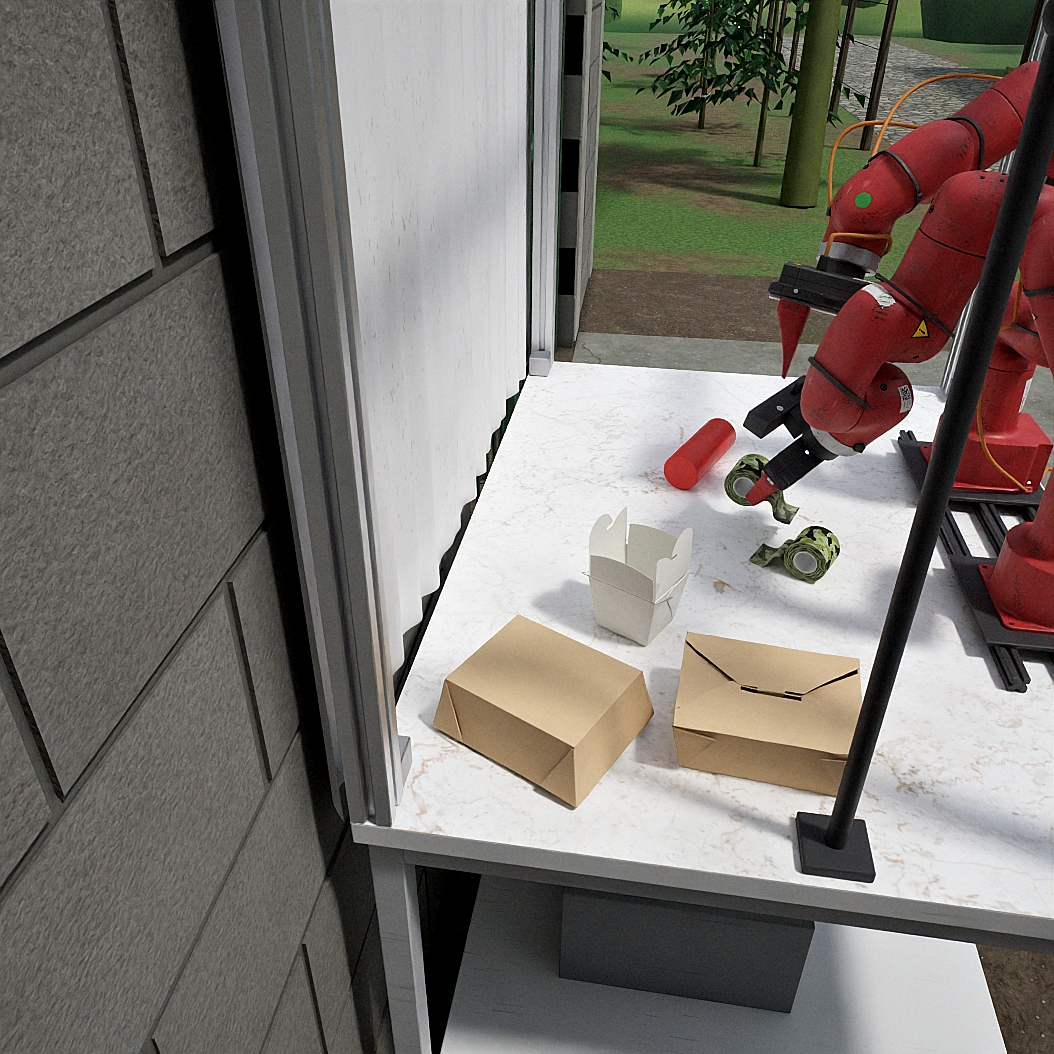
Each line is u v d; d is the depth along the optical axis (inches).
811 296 45.52
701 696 33.93
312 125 19.73
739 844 31.44
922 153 41.04
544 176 61.40
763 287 182.96
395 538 38.32
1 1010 16.11
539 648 35.96
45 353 16.11
